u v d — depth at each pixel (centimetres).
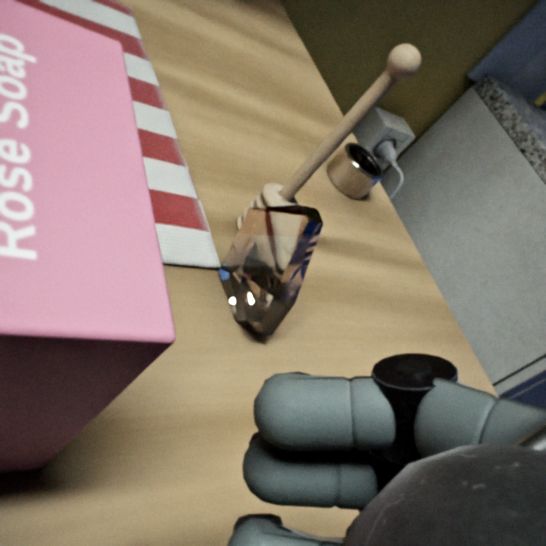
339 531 20.1
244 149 31.9
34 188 10.3
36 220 9.9
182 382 20.0
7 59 11.6
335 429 9.3
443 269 96.7
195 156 28.7
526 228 86.0
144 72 29.9
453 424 8.3
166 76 31.7
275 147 34.1
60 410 11.9
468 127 95.2
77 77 12.6
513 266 87.1
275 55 42.7
